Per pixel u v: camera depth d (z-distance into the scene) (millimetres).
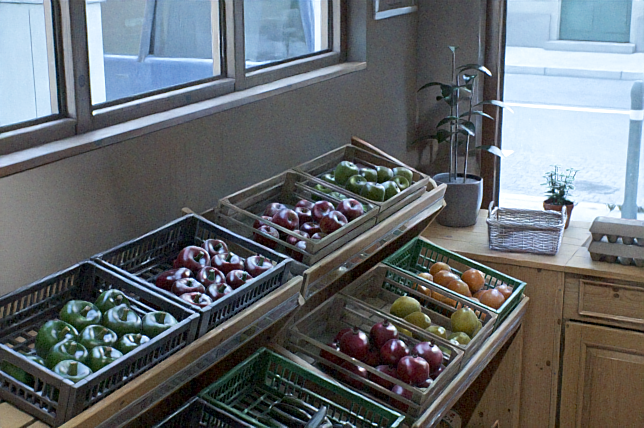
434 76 4112
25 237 2192
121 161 2463
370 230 2975
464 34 4019
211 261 2465
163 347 2087
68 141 2335
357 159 3442
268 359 2603
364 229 2948
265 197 2995
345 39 3678
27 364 1864
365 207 3076
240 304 2368
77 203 2334
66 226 2308
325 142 3456
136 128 2494
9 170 2118
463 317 3029
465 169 3894
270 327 2677
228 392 2514
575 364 3528
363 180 3138
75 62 2381
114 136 2418
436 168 4201
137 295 2220
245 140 2978
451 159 3905
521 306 3396
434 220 3998
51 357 1946
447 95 3749
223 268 2445
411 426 2638
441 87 3791
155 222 2618
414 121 4178
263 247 2548
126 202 2499
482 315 3196
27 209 2188
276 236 2750
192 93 2833
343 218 2834
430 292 3280
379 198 3081
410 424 2637
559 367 3580
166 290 2373
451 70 4076
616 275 3397
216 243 2539
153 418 2683
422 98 4156
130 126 2507
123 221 2496
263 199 3083
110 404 1921
